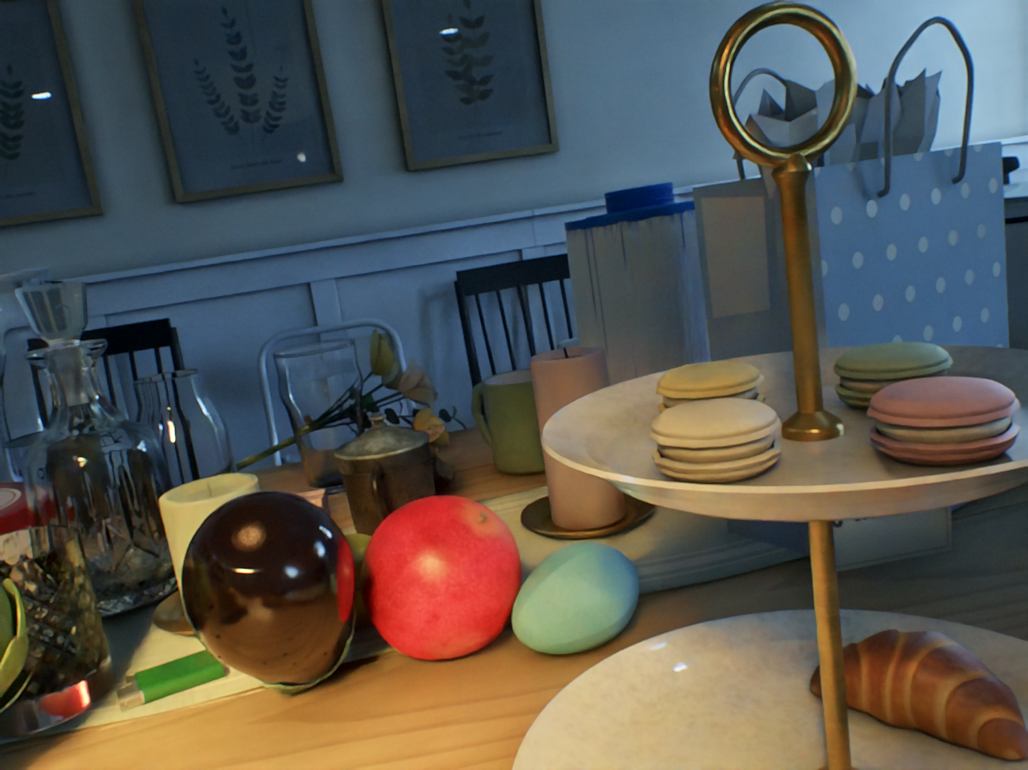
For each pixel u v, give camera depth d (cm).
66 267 239.7
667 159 273.2
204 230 246.2
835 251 53.1
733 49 29.1
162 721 49.9
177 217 244.1
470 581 47.9
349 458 69.5
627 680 44.5
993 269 62.3
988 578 52.0
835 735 34.4
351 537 56.9
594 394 38.9
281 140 246.1
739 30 29.1
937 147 293.7
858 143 59.1
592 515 68.1
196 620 42.4
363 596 50.4
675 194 272.2
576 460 30.0
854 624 46.2
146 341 237.1
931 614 48.9
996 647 42.0
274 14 240.7
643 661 45.7
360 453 69.8
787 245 31.0
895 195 55.7
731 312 60.4
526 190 264.8
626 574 49.5
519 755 38.8
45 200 235.1
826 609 33.3
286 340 255.4
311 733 46.3
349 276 256.6
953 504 24.8
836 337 53.8
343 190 252.9
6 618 43.1
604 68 264.5
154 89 235.6
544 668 49.4
